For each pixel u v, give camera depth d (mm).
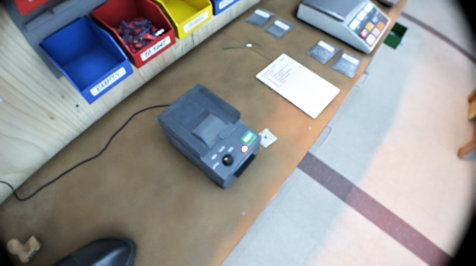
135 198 521
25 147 491
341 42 804
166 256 460
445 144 1602
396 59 2069
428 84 1917
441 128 1677
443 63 2075
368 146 1596
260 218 1351
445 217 1320
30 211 494
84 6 426
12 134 448
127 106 652
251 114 641
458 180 1449
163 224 493
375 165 1522
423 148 1586
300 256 1243
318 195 1421
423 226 1302
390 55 2095
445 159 1537
